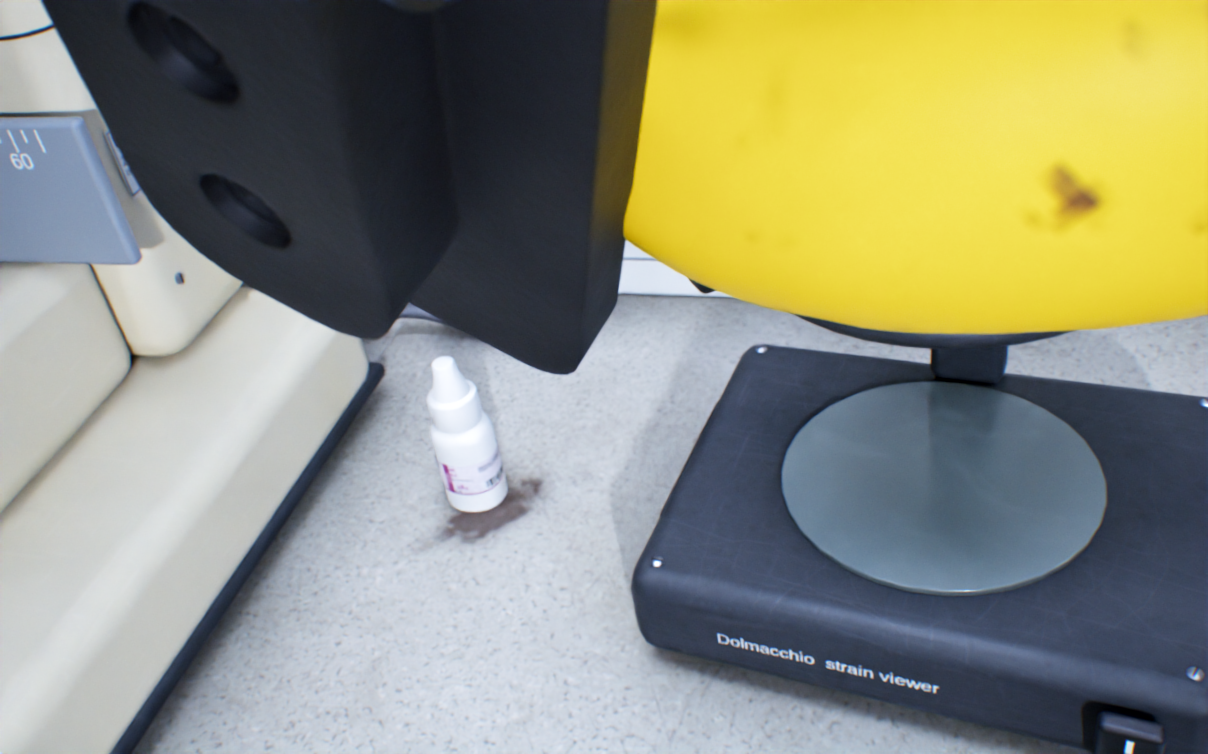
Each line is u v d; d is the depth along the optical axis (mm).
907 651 336
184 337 462
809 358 440
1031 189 55
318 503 477
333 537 460
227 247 67
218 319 489
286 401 454
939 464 382
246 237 65
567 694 384
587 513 450
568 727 374
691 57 60
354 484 484
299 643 419
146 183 66
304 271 64
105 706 369
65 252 406
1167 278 57
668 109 61
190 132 57
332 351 484
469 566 437
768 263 62
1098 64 52
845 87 56
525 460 479
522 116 55
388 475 485
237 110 52
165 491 405
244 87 50
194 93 53
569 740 370
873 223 58
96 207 389
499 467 454
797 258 61
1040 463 376
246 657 418
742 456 402
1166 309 60
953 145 55
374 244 57
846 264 60
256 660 416
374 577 440
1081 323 62
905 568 350
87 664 361
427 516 462
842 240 59
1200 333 482
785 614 349
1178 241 55
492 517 453
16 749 337
